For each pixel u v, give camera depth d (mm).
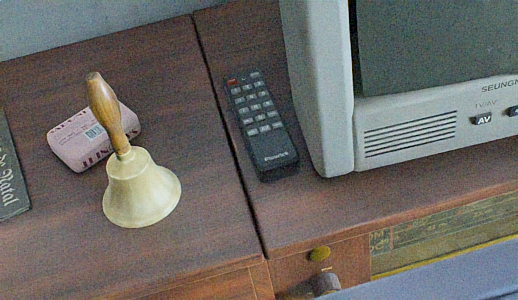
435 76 582
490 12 539
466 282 233
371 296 234
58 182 716
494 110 621
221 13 906
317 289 668
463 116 618
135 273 616
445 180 644
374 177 659
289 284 675
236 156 710
